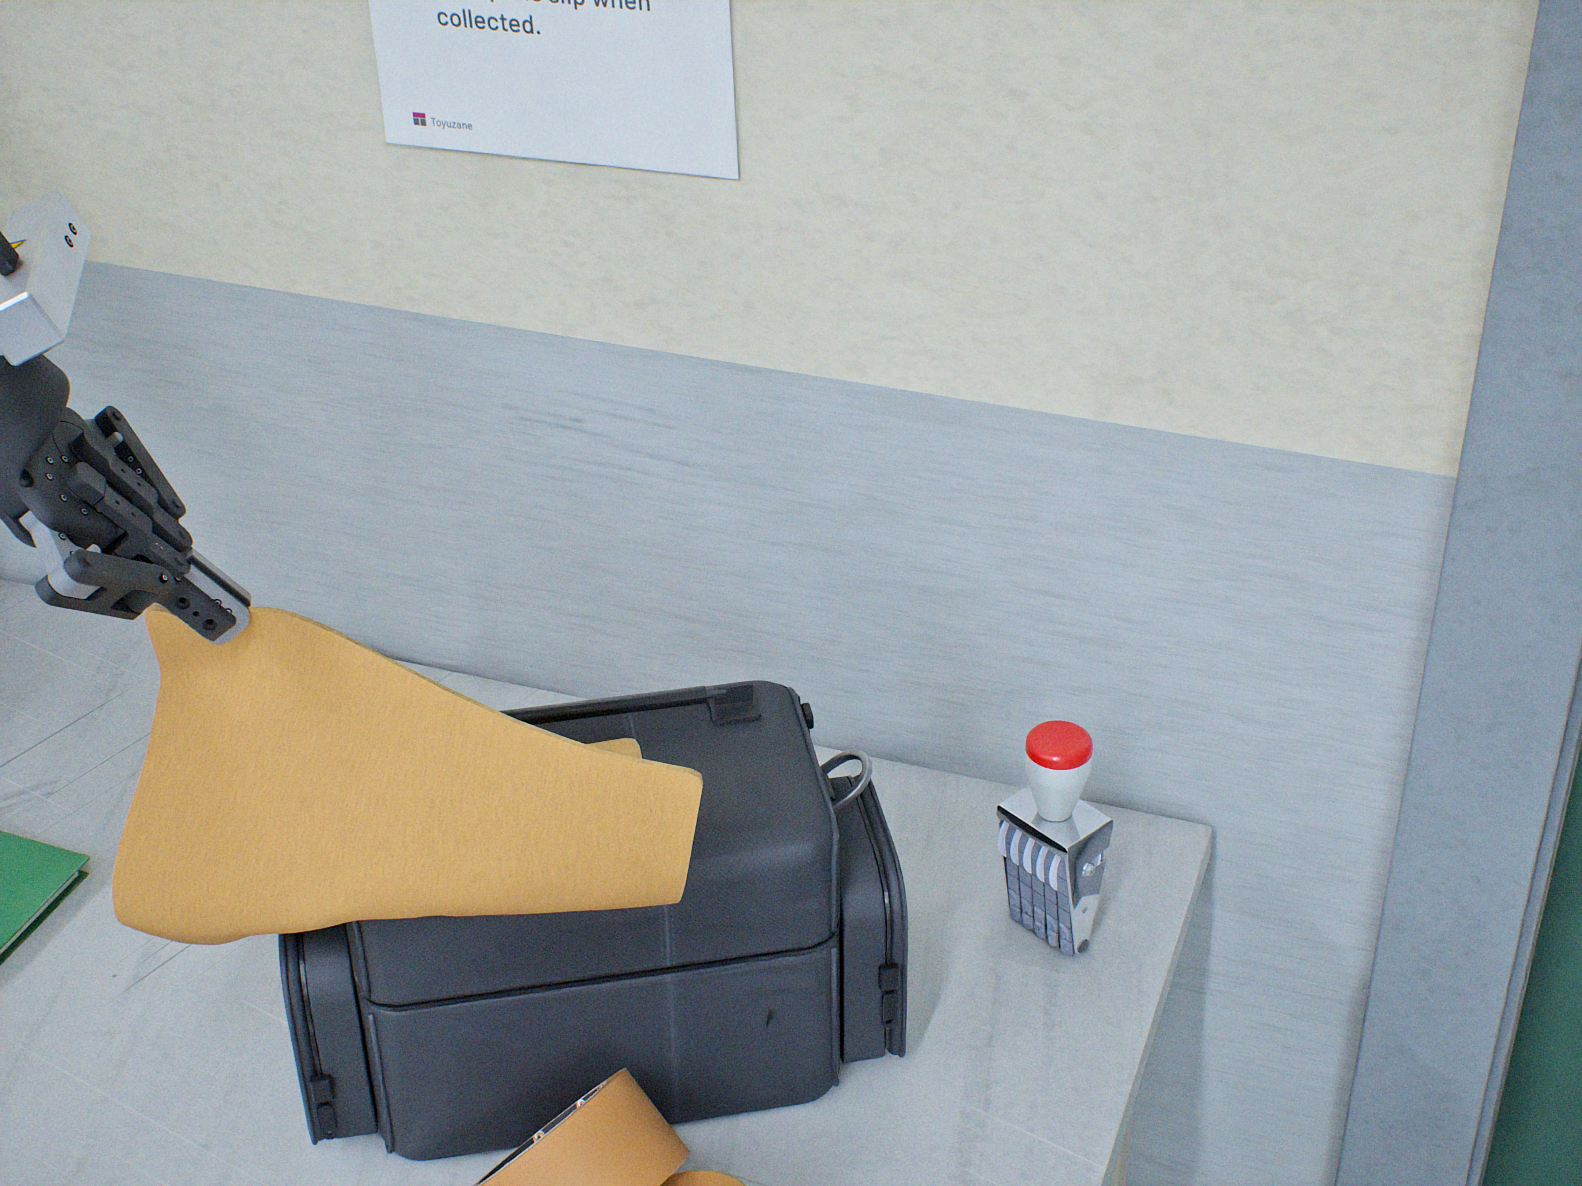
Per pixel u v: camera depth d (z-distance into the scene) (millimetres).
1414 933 1383
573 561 1460
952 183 1232
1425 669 1282
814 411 1340
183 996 1283
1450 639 1265
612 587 1462
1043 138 1201
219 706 1080
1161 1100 1548
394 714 1024
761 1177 1173
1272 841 1400
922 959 1299
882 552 1378
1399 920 1381
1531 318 1151
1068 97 1185
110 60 1367
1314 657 1319
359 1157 1188
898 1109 1209
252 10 1316
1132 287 1231
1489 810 1318
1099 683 1379
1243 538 1292
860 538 1378
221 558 1560
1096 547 1327
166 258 1435
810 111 1236
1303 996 1459
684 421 1374
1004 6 1169
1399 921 1381
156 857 1098
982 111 1204
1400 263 1175
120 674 1526
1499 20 1093
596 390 1382
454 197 1341
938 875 1356
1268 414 1245
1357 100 1136
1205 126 1169
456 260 1364
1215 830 1410
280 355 1447
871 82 1216
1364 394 1221
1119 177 1199
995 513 1337
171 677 1088
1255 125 1160
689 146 1269
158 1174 1180
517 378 1397
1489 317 1158
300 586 1550
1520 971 1390
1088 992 1277
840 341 1308
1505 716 1280
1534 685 1264
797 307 1305
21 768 1448
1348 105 1139
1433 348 1194
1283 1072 1499
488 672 1537
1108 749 1403
